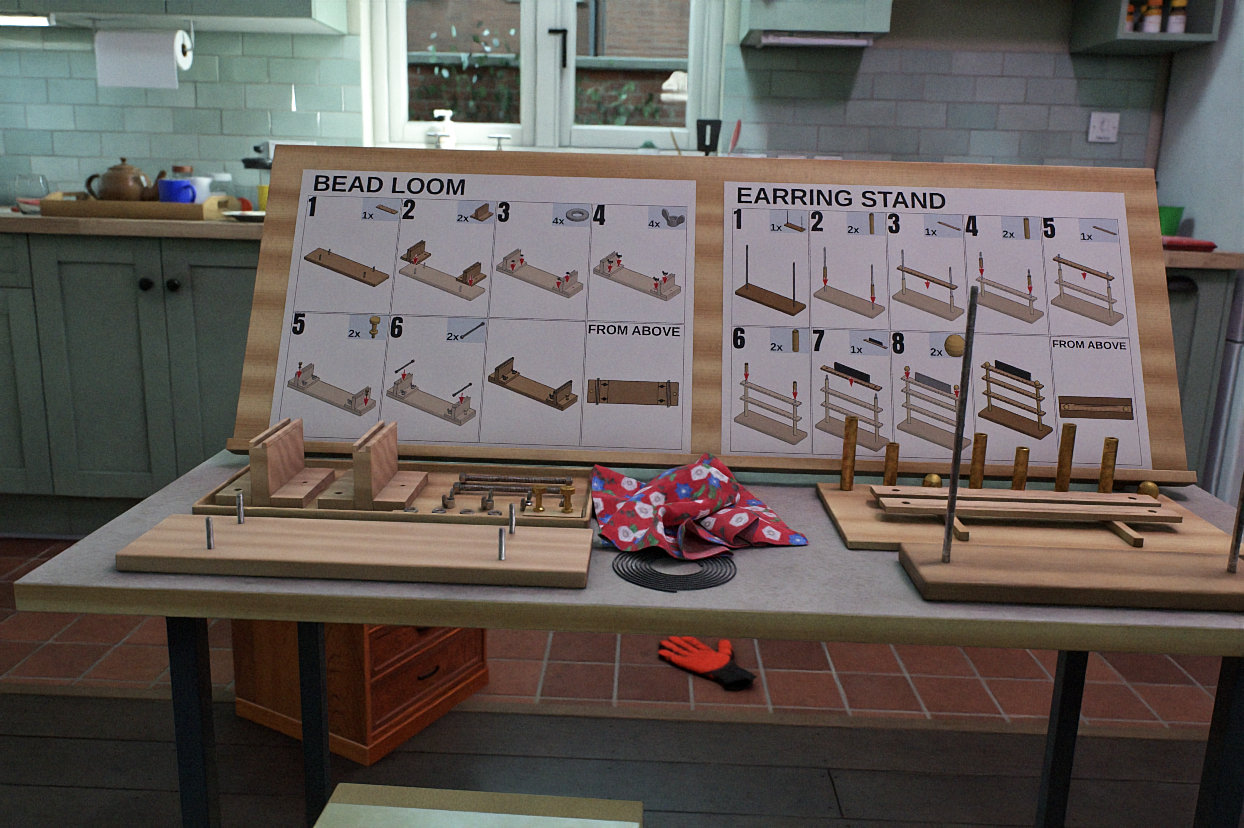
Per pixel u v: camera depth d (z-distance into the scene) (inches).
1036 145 120.20
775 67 119.02
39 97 122.07
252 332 40.45
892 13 117.62
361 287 40.88
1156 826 67.24
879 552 31.74
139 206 102.85
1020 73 118.43
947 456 38.79
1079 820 67.65
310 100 121.31
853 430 36.46
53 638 89.53
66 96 121.96
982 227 41.28
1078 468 38.08
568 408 39.45
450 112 122.97
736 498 34.26
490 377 39.82
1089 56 117.80
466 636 80.72
